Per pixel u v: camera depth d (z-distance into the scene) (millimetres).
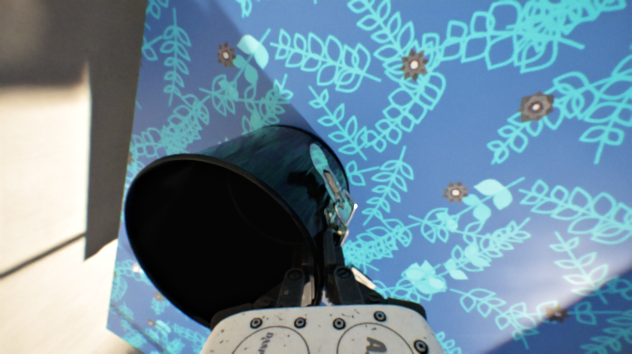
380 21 221
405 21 216
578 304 266
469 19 204
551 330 285
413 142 250
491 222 259
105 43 402
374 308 115
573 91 203
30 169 406
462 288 296
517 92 213
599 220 232
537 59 202
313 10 232
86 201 535
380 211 288
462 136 236
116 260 472
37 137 390
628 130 203
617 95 197
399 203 278
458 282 294
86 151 473
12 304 516
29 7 308
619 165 213
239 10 249
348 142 268
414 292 317
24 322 569
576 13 186
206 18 261
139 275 470
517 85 211
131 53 447
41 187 437
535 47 199
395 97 240
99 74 419
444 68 221
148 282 471
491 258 273
